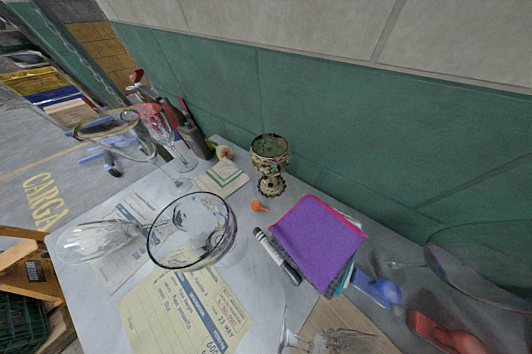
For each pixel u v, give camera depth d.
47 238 0.295
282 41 0.204
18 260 0.691
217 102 0.411
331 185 0.360
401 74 0.157
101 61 2.365
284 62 0.223
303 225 0.286
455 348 0.176
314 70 0.205
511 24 0.106
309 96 0.236
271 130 0.353
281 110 0.291
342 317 0.222
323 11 0.160
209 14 0.242
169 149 0.580
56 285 0.813
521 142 0.140
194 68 0.367
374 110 0.195
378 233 0.307
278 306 0.233
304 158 0.351
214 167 0.411
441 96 0.151
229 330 0.215
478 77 0.130
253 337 0.211
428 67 0.143
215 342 0.207
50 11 1.640
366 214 0.356
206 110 0.484
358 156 0.258
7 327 0.650
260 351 0.203
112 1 0.380
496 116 0.138
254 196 0.361
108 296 0.239
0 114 2.335
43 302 0.806
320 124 0.260
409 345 0.208
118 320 0.221
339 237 0.272
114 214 0.327
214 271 0.261
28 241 0.741
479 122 0.147
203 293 0.241
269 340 0.210
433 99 0.155
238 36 0.238
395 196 0.269
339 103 0.216
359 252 0.283
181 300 0.235
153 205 0.342
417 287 0.250
